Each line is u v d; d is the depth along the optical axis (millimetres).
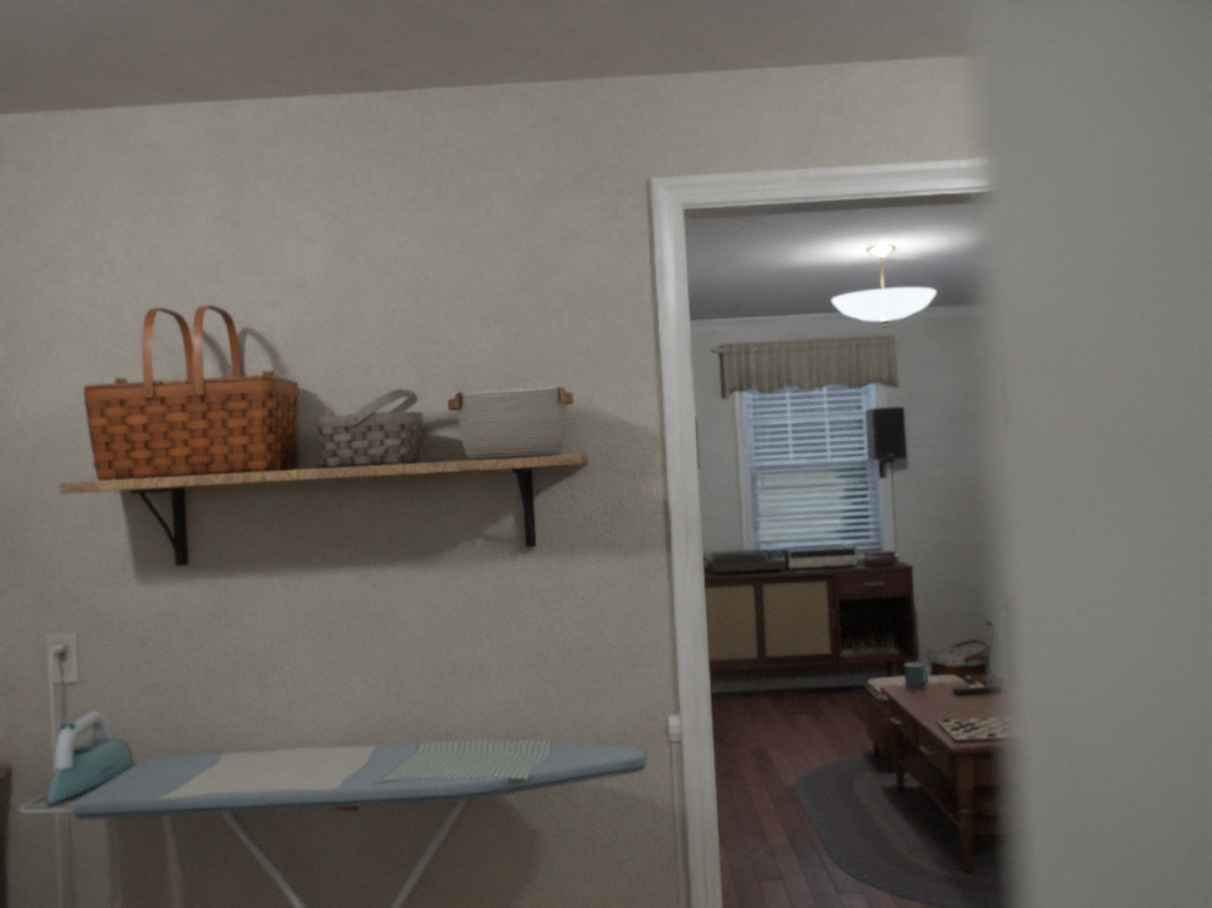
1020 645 200
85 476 2650
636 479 2629
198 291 2648
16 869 2647
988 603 7306
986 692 4760
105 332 2651
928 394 7320
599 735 2627
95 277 2652
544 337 2634
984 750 3934
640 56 2509
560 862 2627
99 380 2651
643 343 2631
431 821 2632
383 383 2640
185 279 2649
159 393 2382
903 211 4292
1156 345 143
